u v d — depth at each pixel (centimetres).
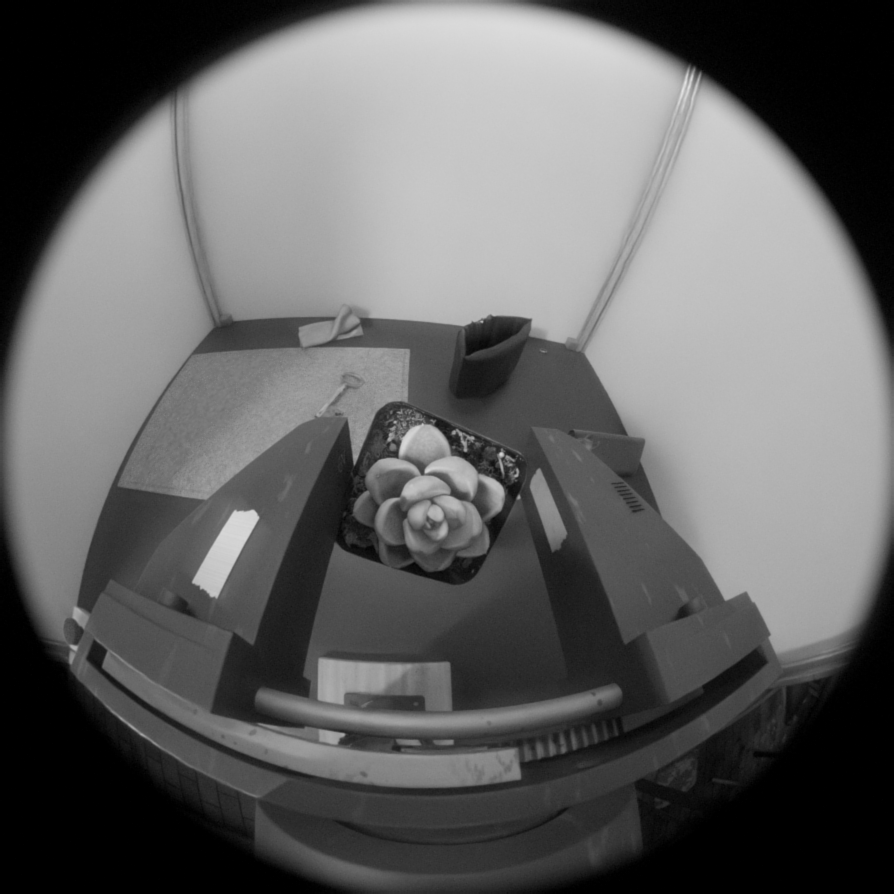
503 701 25.3
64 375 15.6
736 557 26.9
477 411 52.0
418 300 63.3
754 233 18.5
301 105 22.0
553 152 33.8
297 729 19.2
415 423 9.5
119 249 19.2
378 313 65.4
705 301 32.7
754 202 15.7
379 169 37.1
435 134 31.8
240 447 38.9
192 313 47.4
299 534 5.3
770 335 21.6
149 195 19.3
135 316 29.6
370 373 53.2
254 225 41.2
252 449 39.1
